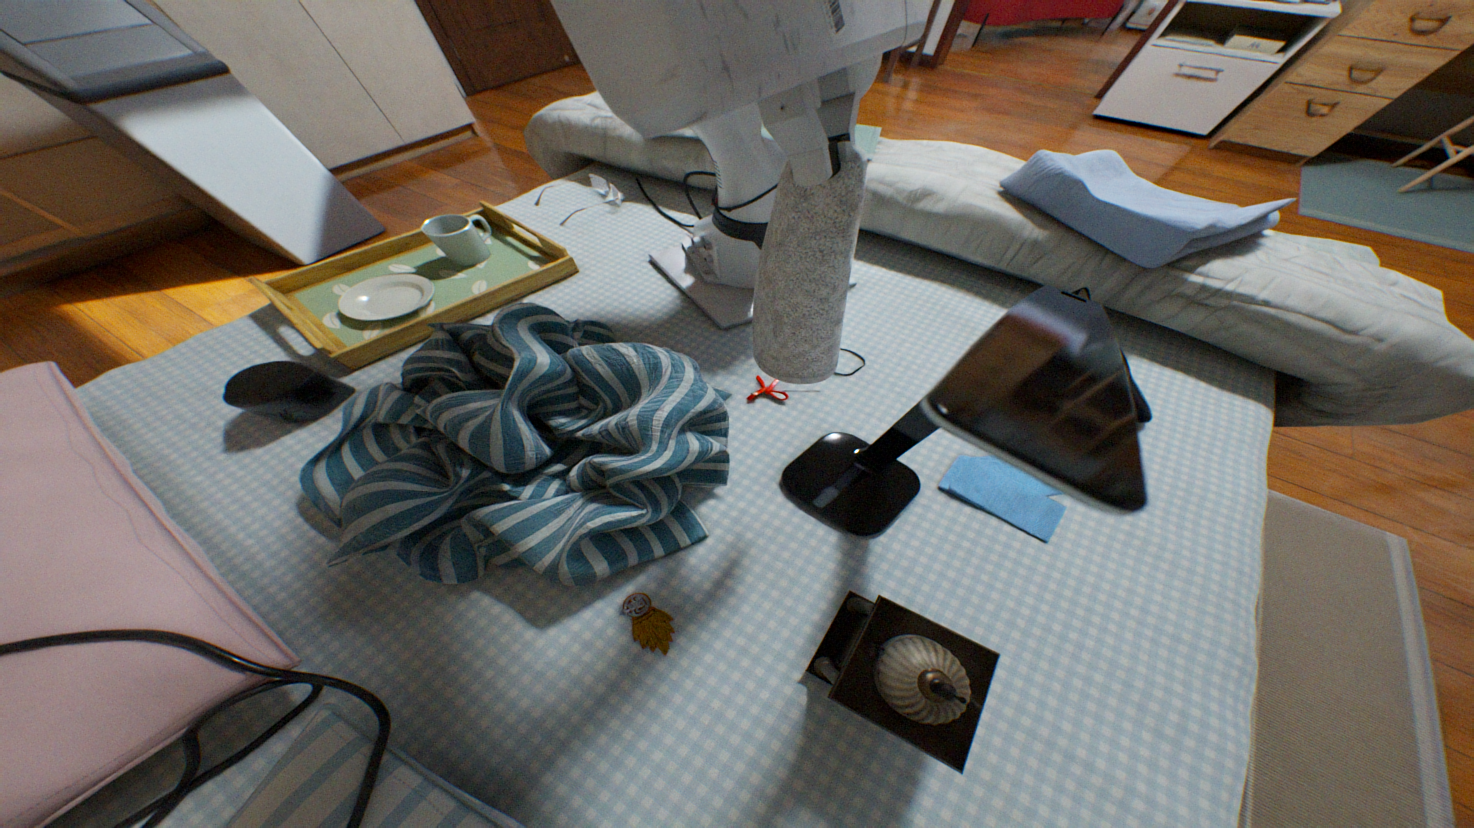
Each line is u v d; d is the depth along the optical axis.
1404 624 0.872
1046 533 0.476
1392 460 1.114
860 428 0.561
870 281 0.742
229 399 0.495
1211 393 0.609
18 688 0.299
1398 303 0.553
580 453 0.508
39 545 0.356
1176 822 0.338
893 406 0.583
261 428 0.542
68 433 0.455
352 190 1.828
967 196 0.677
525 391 0.435
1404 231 1.778
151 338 1.292
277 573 0.441
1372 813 0.700
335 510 0.446
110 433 0.536
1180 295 0.598
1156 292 0.611
